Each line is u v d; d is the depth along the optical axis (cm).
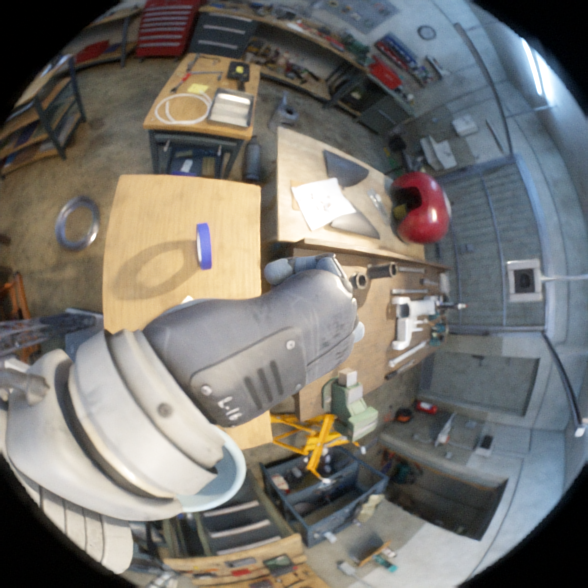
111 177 89.9
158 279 45.5
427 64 113.0
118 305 39.2
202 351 5.3
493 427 140.9
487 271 189.9
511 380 149.9
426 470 221.4
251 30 73.1
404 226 101.8
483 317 195.2
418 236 99.6
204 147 66.2
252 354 5.8
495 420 147.4
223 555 35.1
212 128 54.4
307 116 186.6
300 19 78.3
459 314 226.3
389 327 90.8
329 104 210.9
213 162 113.8
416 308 90.5
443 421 205.1
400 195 110.8
